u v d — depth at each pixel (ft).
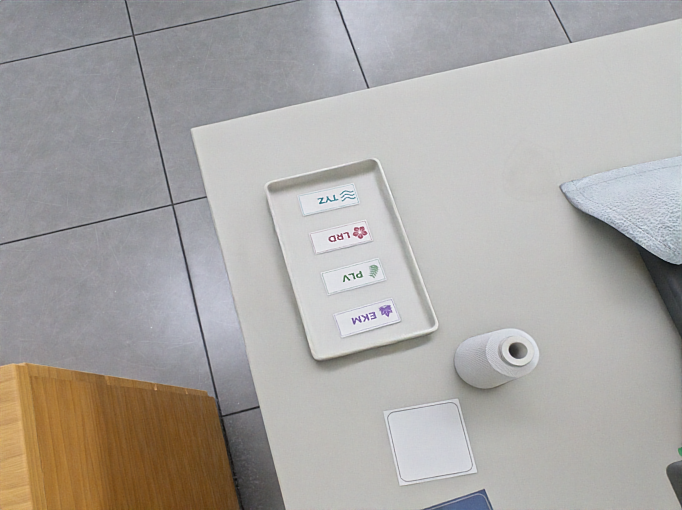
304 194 1.950
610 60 2.114
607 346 1.791
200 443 3.399
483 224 1.924
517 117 2.047
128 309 4.690
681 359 1.775
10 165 5.115
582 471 1.680
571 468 1.683
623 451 1.695
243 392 4.469
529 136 2.023
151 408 2.667
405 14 5.549
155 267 4.797
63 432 1.747
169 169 5.077
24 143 5.181
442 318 1.827
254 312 1.843
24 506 1.465
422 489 1.672
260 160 2.011
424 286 1.789
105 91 5.337
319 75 5.352
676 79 2.085
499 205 1.944
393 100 2.077
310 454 1.707
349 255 1.887
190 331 4.626
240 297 1.859
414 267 1.813
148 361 4.557
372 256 1.885
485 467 1.688
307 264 1.880
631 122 2.033
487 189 1.963
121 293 4.733
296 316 1.837
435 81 2.099
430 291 1.855
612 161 1.988
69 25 5.575
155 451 2.547
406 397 1.754
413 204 1.950
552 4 5.558
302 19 5.551
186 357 4.562
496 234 1.912
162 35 5.520
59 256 4.841
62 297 4.730
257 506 4.215
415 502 1.662
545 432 1.716
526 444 1.706
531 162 1.992
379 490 1.673
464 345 1.703
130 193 5.012
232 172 1.999
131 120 5.237
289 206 1.945
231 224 1.938
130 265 4.806
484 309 1.834
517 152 2.004
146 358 4.565
